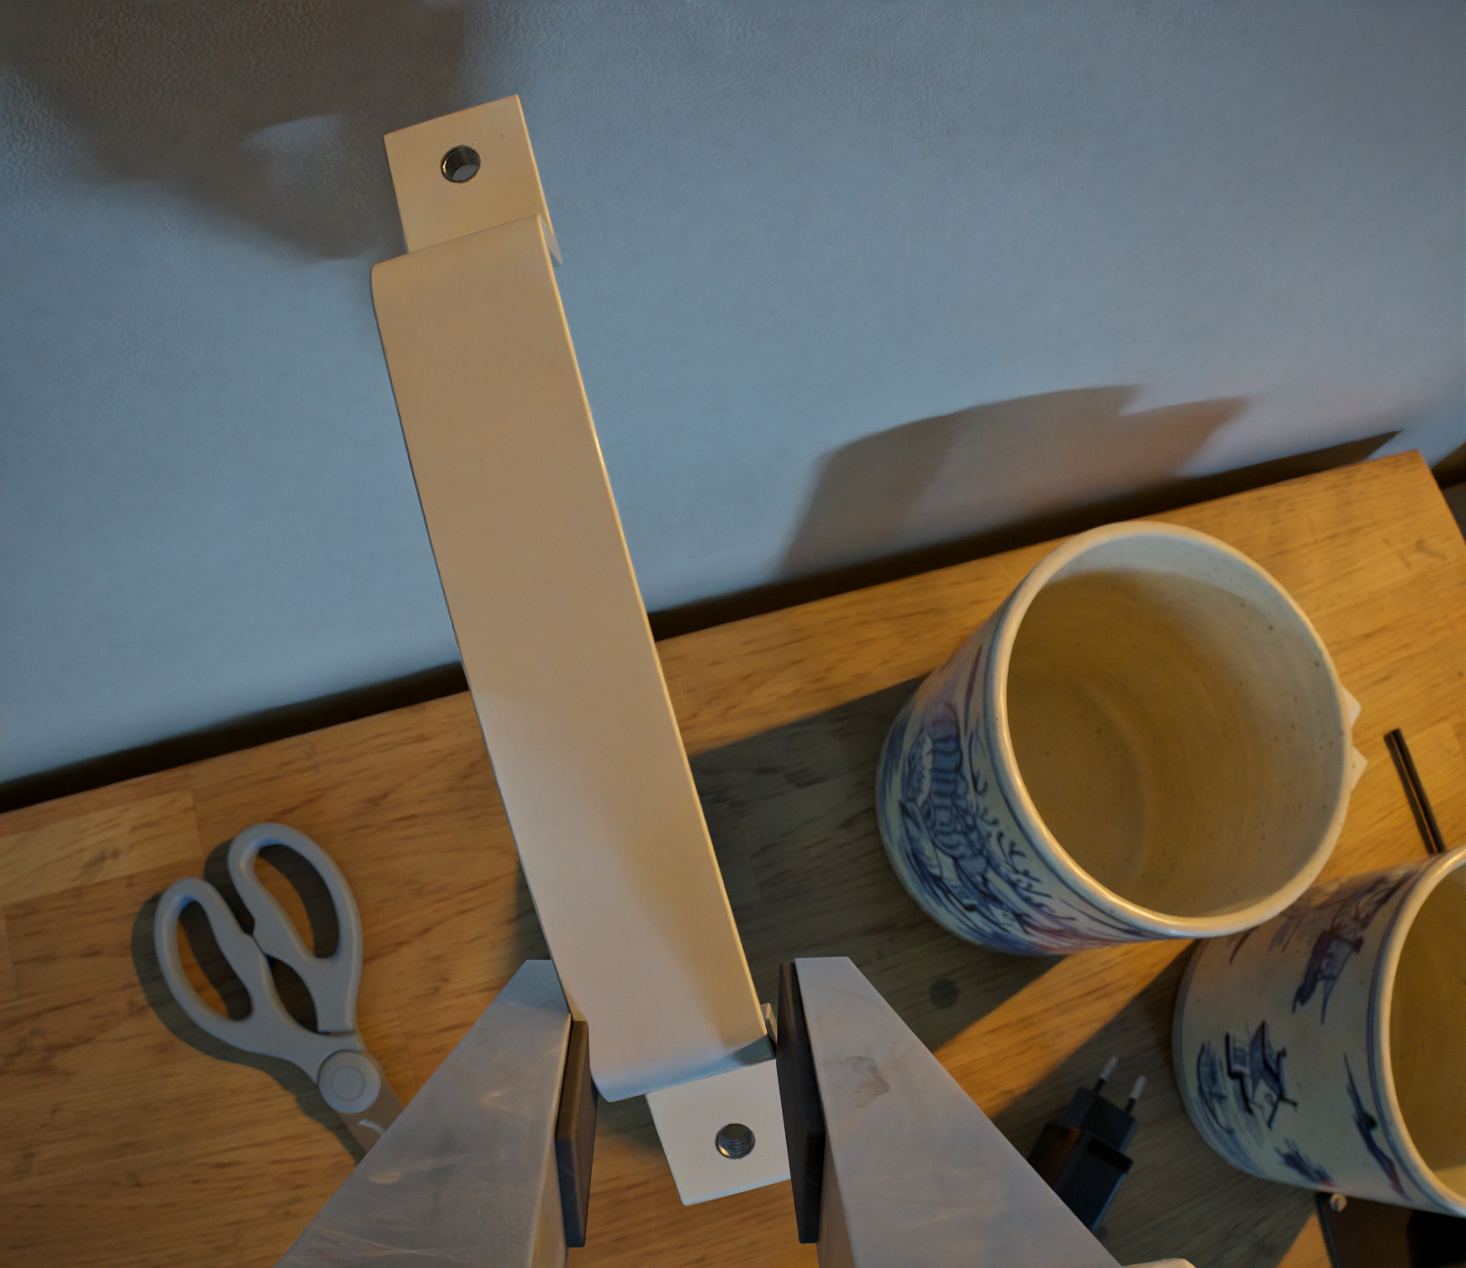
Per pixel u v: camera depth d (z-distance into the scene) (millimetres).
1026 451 448
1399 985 464
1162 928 313
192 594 322
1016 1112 432
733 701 476
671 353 289
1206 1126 425
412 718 450
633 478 355
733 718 473
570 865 115
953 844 382
